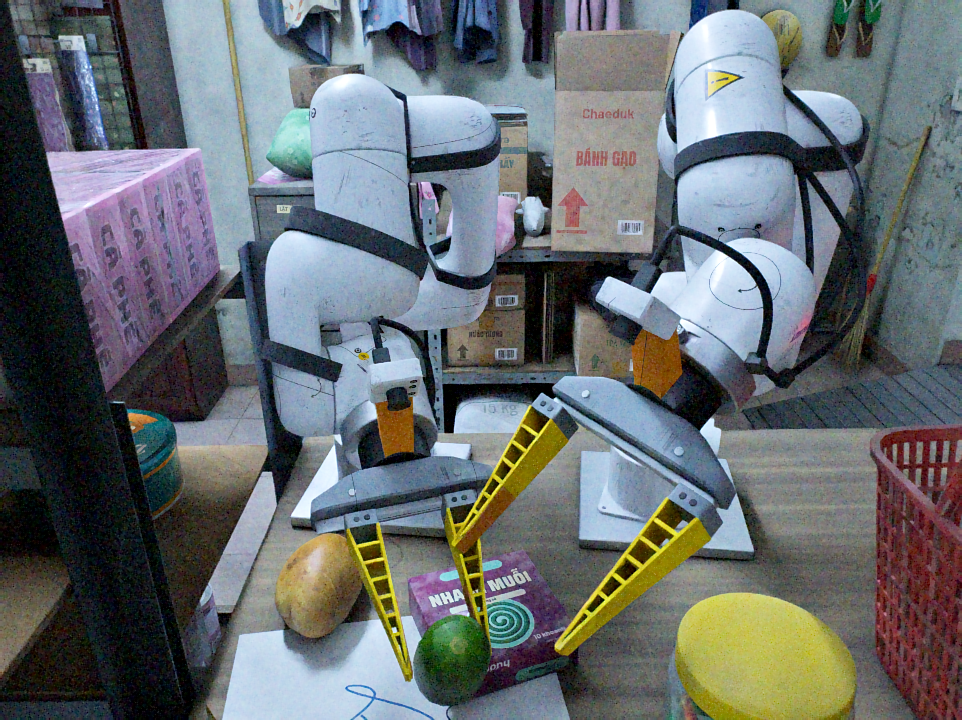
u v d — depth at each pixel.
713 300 0.469
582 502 0.905
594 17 2.710
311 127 0.611
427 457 0.577
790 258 0.473
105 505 0.565
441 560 0.834
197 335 3.129
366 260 0.595
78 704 0.688
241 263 0.936
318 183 0.608
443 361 2.549
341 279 0.589
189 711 0.687
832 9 3.326
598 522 0.868
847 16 3.292
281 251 0.591
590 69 2.005
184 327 0.773
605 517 0.877
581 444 1.057
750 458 1.016
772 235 0.528
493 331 2.450
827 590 0.780
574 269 2.897
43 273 0.489
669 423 0.458
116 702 0.609
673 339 0.441
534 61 2.912
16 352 0.485
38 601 0.535
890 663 0.671
